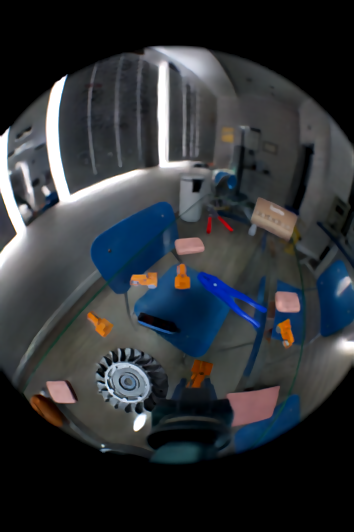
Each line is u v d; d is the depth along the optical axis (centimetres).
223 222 54.1
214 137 238.2
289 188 224.2
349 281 19.0
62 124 26.4
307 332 67.4
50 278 71.8
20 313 42.1
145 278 31.9
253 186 252.7
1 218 20.0
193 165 210.9
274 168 218.4
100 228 106.7
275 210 48.8
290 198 217.6
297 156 152.2
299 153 137.3
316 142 54.9
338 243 58.1
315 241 127.9
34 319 55.9
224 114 181.8
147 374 16.4
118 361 19.0
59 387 8.7
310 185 116.9
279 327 21.7
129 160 91.1
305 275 118.8
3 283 28.6
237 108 150.5
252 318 25.2
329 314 26.2
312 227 122.0
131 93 42.8
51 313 74.7
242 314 26.3
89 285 112.9
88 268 108.2
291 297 26.0
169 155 131.6
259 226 55.6
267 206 50.7
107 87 24.2
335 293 27.6
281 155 182.7
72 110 23.4
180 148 142.0
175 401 8.2
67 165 49.5
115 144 64.3
